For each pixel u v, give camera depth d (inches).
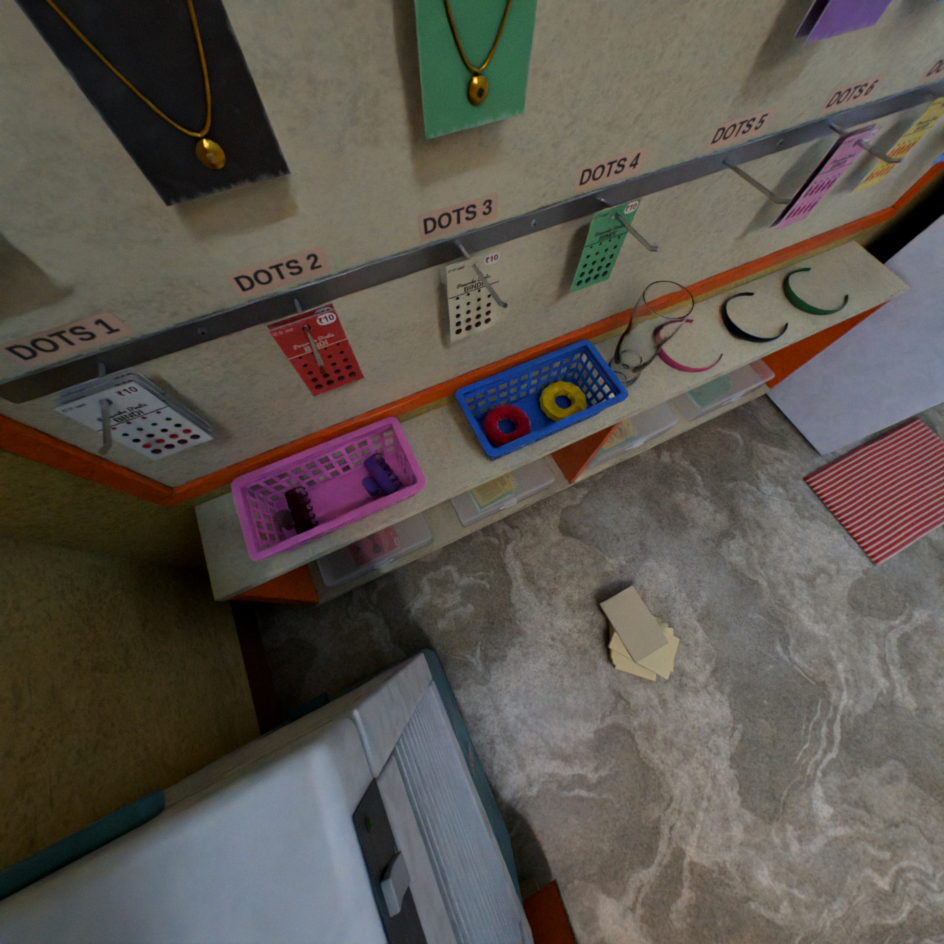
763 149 18.10
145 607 25.46
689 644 37.81
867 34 15.27
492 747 34.40
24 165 8.43
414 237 14.12
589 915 30.31
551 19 10.35
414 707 17.86
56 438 14.73
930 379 33.74
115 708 20.61
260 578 22.26
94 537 22.16
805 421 45.17
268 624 37.96
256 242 11.88
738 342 29.26
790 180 21.33
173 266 11.43
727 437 46.55
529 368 24.49
